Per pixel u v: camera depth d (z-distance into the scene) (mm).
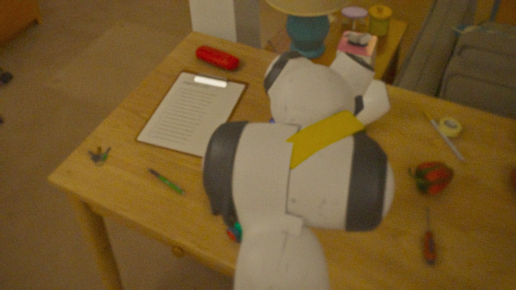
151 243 2146
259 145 625
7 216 2292
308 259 583
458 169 1401
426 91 1826
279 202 607
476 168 1399
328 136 629
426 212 1308
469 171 1393
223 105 1637
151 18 3382
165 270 2052
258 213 617
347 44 1877
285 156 611
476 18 3160
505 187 1348
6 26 3161
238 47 1862
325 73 698
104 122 1620
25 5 3247
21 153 2567
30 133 2667
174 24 3315
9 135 2666
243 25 1961
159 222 1335
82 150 1538
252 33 2047
